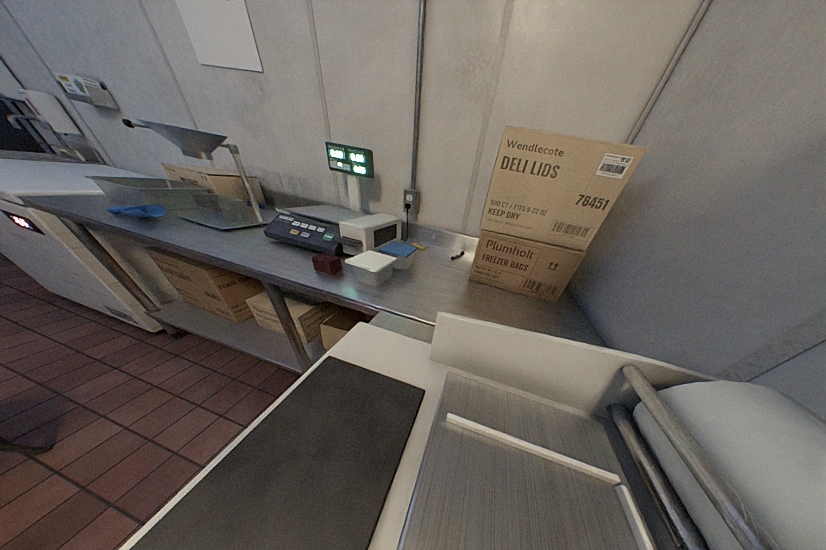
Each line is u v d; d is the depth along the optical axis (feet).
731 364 0.986
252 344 3.462
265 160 3.742
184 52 3.132
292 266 2.106
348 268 2.280
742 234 1.083
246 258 2.090
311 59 2.743
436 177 3.102
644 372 0.777
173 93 3.536
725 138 1.305
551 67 2.201
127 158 4.682
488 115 2.548
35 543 1.950
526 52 2.192
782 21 1.170
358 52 2.571
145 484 2.382
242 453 0.629
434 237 3.553
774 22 1.210
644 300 1.570
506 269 2.320
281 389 3.581
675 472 0.587
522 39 2.152
